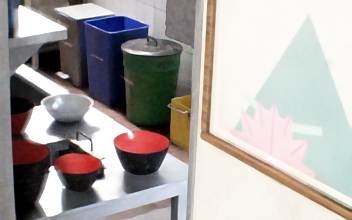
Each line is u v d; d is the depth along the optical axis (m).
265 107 0.980
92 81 5.455
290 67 0.932
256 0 0.957
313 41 0.894
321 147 0.914
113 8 5.777
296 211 0.976
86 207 2.334
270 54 0.955
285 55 0.935
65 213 2.298
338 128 0.887
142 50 4.938
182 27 5.162
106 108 5.344
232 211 1.078
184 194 2.566
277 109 0.963
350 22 0.844
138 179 2.502
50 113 2.854
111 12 5.629
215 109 1.059
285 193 0.986
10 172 2.041
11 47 2.061
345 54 0.859
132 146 2.606
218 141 1.057
